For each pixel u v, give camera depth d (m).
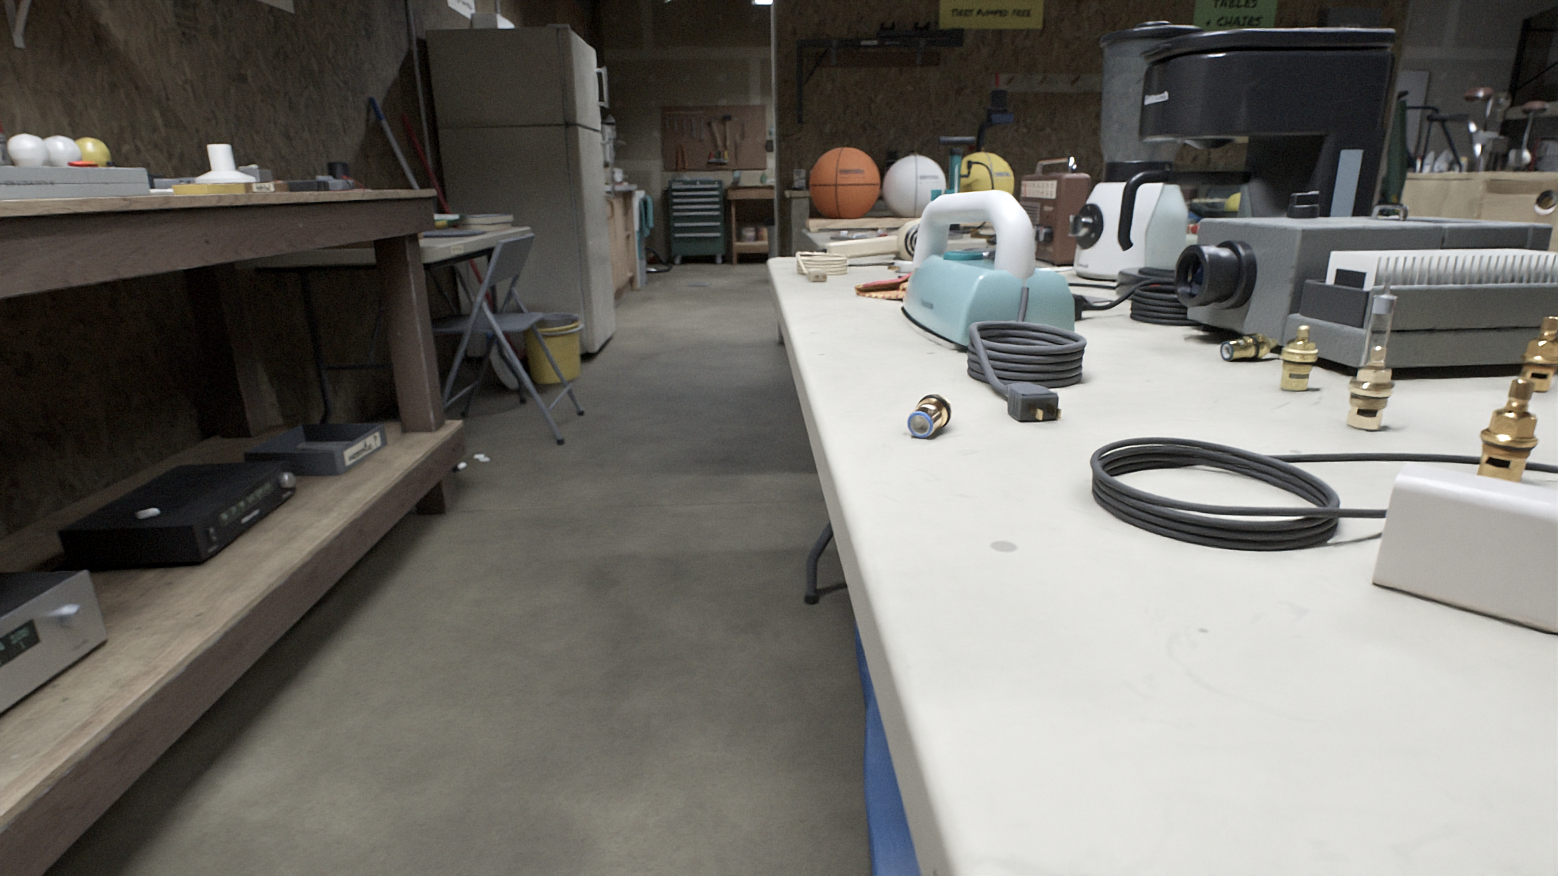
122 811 1.204
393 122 3.546
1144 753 0.224
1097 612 0.299
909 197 2.604
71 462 1.793
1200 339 0.802
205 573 1.423
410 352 2.171
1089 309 0.928
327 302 2.949
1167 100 0.957
